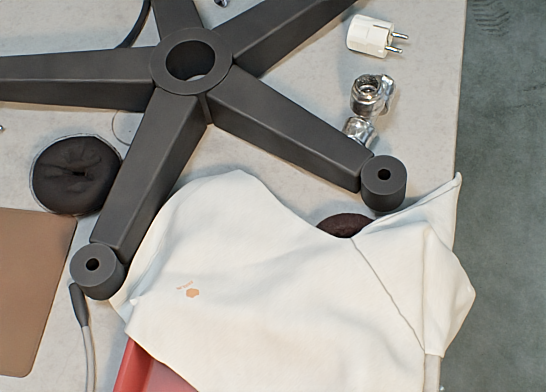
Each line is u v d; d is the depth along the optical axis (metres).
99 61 0.819
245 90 0.786
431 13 0.883
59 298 0.763
